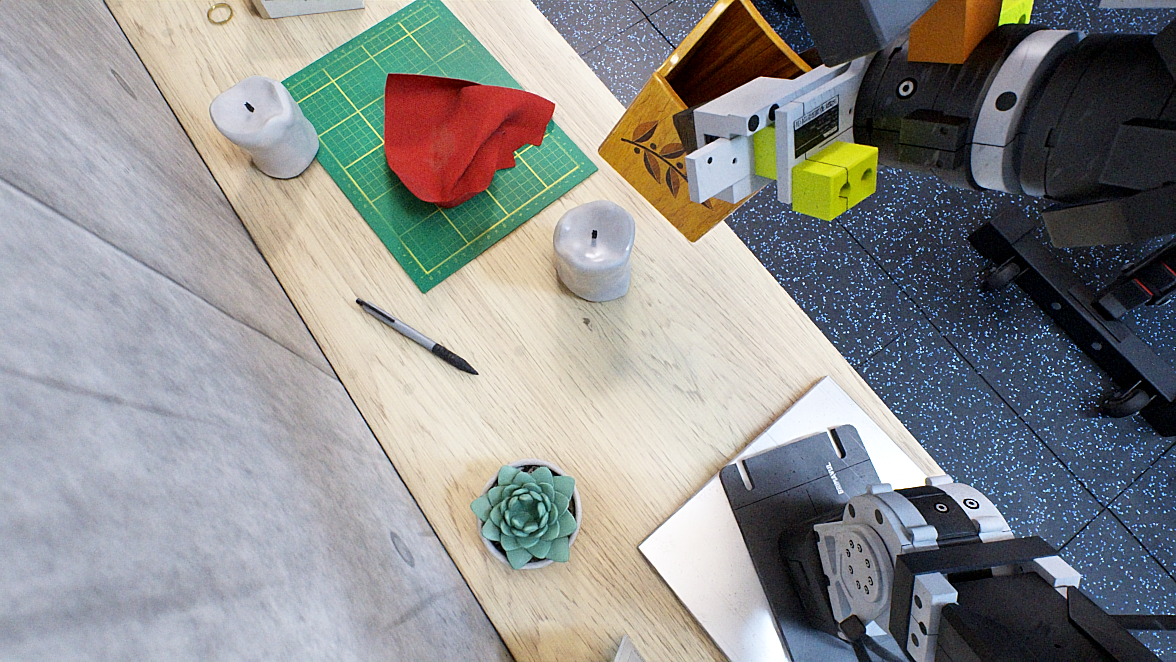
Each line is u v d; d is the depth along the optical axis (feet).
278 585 0.763
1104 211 0.645
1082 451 4.075
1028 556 1.044
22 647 0.407
